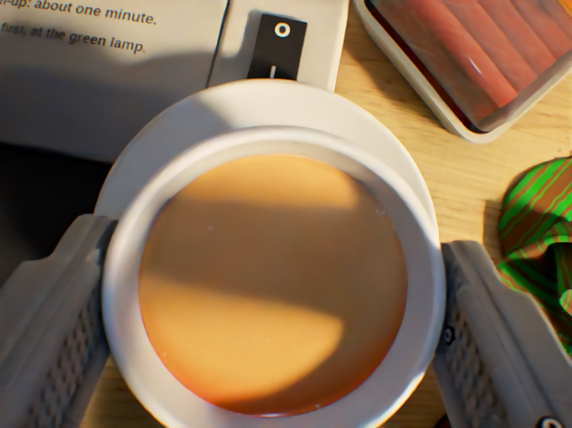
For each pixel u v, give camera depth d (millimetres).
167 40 185
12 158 218
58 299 84
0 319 76
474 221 273
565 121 283
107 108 188
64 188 219
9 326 75
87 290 90
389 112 274
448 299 112
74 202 219
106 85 183
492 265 107
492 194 275
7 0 182
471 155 276
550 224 274
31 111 190
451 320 108
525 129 280
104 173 221
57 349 76
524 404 71
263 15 182
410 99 276
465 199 274
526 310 91
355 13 278
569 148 282
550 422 65
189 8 187
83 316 94
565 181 277
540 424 65
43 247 216
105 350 103
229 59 184
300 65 186
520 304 93
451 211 273
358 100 274
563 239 244
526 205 271
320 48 187
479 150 277
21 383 66
